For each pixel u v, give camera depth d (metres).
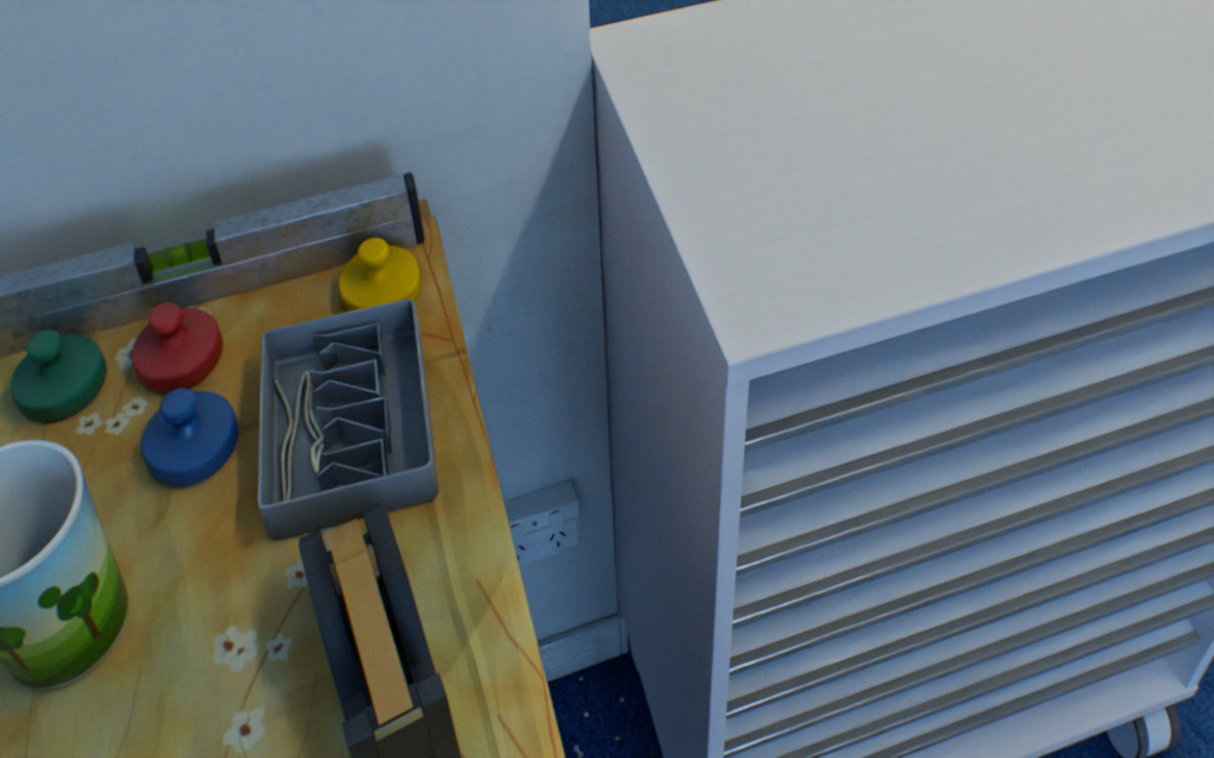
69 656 0.603
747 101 0.875
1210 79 0.871
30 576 0.555
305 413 0.741
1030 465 0.907
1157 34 0.918
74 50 0.777
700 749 1.029
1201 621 1.239
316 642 0.632
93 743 0.595
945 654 1.094
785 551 0.860
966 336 0.821
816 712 1.058
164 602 0.654
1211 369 0.972
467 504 0.694
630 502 1.175
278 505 0.661
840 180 0.802
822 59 0.913
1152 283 0.852
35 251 0.858
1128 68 0.886
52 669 0.602
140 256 0.797
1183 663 1.285
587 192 1.009
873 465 0.828
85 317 0.803
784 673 1.013
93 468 0.726
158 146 0.841
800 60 0.913
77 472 0.590
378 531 0.608
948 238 0.754
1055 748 1.262
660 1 2.659
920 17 0.951
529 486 1.227
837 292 0.722
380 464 0.715
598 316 1.108
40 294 0.779
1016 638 1.102
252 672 0.621
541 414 1.164
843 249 0.751
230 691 0.613
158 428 0.723
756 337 0.697
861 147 0.828
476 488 0.702
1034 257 0.738
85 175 0.835
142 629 0.642
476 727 0.592
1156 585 1.137
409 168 0.929
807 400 0.785
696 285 0.732
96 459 0.731
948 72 0.892
